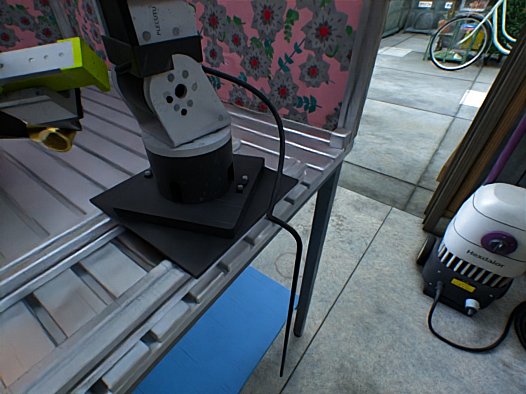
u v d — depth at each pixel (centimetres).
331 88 50.2
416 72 382.3
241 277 99.1
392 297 117.2
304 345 102.3
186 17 21.0
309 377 94.2
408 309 113.0
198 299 26.9
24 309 25.9
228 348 80.2
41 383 19.0
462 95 309.3
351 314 111.5
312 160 46.3
